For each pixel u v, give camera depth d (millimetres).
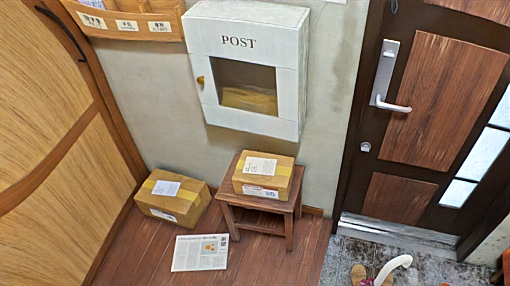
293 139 1222
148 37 1059
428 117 1296
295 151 1493
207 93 1126
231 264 1670
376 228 2050
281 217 1850
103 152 1478
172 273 1619
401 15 1005
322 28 1009
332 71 1126
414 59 1115
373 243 2004
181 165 1772
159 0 996
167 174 1766
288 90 1048
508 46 991
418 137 1388
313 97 1230
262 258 1701
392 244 2010
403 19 1014
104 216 1581
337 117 1283
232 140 1522
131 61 1245
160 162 1791
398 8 988
